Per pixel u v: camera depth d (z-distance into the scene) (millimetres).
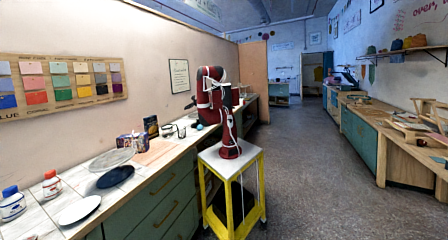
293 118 3798
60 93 847
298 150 2349
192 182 1141
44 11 807
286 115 4062
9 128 702
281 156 2217
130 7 1236
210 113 1114
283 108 4759
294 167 1961
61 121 859
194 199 1153
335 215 1310
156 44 1466
